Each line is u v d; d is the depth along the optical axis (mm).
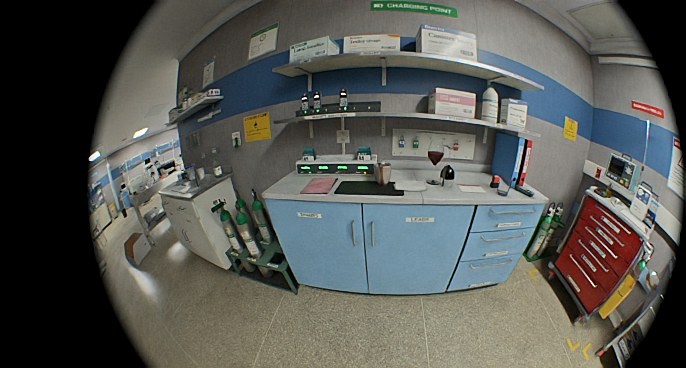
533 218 817
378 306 1103
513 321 816
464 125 1049
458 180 992
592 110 792
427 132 1071
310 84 949
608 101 519
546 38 629
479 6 641
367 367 661
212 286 902
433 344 799
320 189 834
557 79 780
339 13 737
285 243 936
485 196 791
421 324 953
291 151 1155
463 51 681
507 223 828
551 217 1271
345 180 962
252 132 1085
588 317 382
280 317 894
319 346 757
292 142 1128
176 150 3800
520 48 745
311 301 1086
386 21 773
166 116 2036
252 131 1081
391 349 785
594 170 903
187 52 584
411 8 714
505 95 930
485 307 1003
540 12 496
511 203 766
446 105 827
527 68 808
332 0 679
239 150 1147
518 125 868
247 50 789
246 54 804
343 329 906
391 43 690
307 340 780
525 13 566
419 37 710
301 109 958
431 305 1097
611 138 610
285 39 797
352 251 926
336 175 1039
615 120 496
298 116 914
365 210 813
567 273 807
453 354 707
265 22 697
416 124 1066
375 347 797
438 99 815
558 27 513
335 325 928
